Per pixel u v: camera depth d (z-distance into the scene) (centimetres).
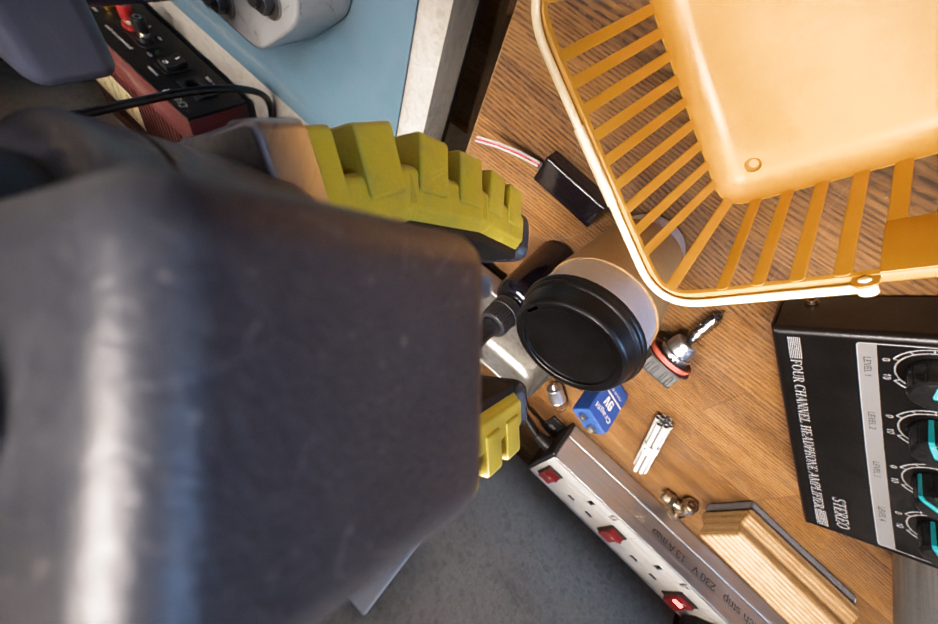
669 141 19.5
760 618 38.7
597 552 52.5
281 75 41.0
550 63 16.0
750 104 19.6
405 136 8.4
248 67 43.8
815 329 20.6
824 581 32.3
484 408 10.8
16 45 21.6
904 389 19.7
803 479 25.7
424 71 30.3
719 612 37.8
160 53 45.8
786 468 30.0
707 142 21.0
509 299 27.6
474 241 10.3
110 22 45.9
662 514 40.8
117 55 44.7
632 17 18.3
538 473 44.9
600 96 17.2
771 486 31.8
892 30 16.2
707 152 21.1
